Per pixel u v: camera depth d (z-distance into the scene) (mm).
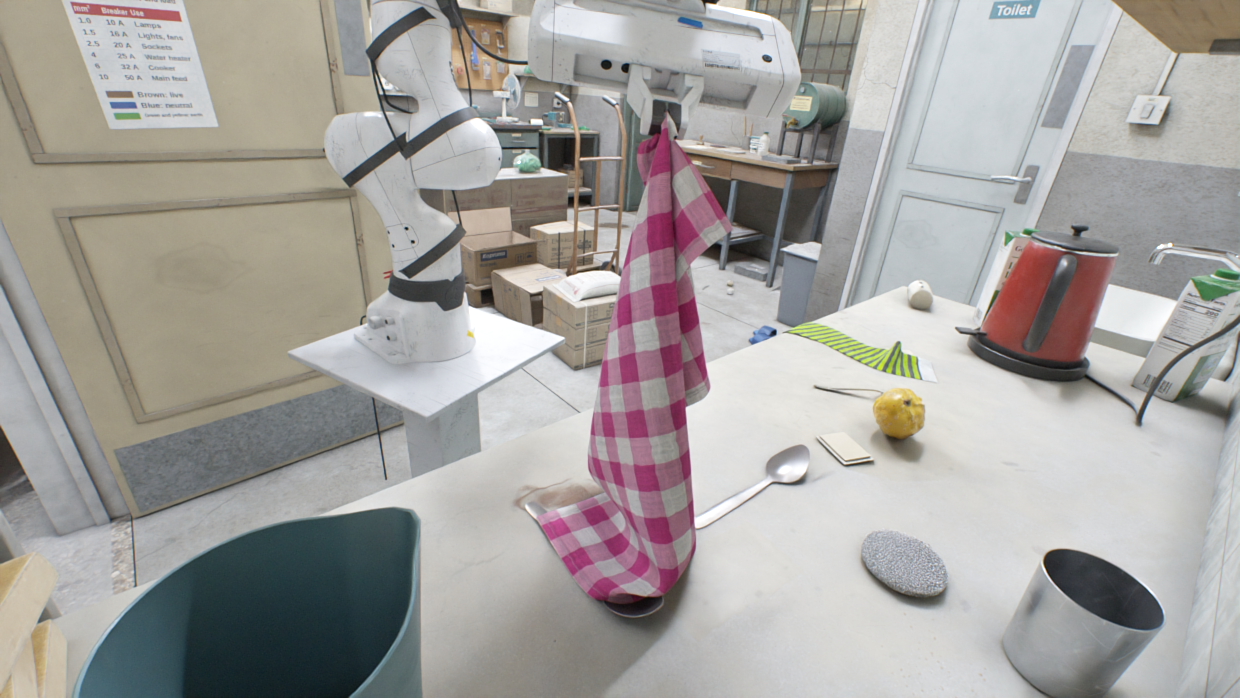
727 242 4090
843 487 604
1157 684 416
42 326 1307
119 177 1275
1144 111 1785
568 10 376
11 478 1670
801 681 398
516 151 5130
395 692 235
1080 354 885
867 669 411
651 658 406
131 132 1262
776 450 659
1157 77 1773
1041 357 888
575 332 2464
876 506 579
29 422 1357
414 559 267
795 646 424
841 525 549
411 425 1012
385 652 330
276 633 303
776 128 4161
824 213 4028
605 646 412
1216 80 1680
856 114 2529
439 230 843
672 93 402
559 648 408
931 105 2337
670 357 400
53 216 1223
